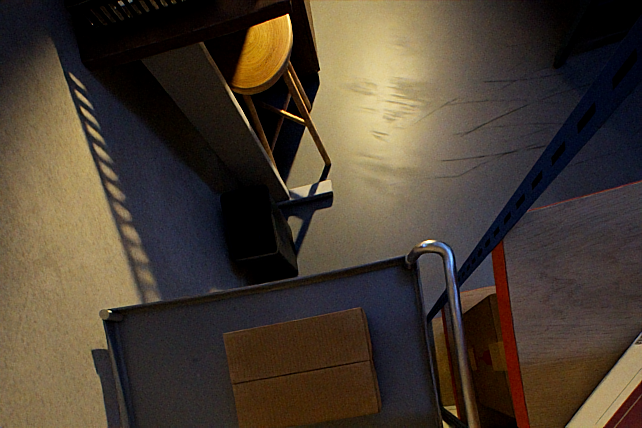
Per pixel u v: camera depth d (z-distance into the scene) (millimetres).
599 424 382
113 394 715
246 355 561
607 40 1323
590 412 408
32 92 679
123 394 695
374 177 1456
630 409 370
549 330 435
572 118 276
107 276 754
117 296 769
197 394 684
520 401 454
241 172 1267
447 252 517
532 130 1363
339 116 1472
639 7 1306
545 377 437
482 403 857
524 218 436
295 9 1224
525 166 1368
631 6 1310
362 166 1463
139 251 862
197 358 682
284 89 1505
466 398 521
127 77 960
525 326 439
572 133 277
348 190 1475
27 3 704
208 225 1229
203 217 1205
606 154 1329
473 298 879
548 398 437
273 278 1519
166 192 1022
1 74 628
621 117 1320
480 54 1386
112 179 827
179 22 771
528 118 1364
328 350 540
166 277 942
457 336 520
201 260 1135
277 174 1327
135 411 704
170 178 1057
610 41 1321
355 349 533
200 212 1192
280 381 553
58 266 655
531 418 441
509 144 1375
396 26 1430
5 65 638
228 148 1146
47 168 675
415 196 1432
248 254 1382
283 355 552
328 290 637
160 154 1033
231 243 1248
